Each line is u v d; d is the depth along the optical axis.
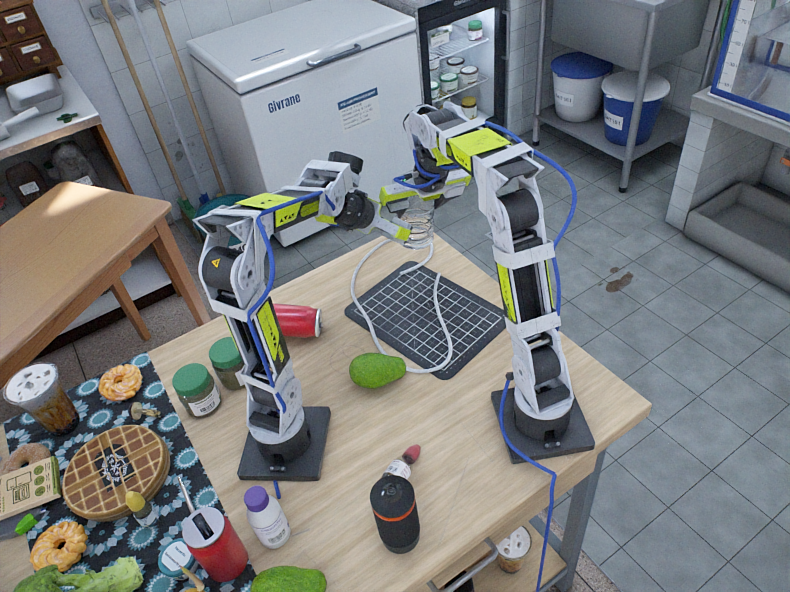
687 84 2.951
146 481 1.011
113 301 2.580
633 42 2.510
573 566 1.544
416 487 0.993
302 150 2.589
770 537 1.692
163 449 1.055
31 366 1.096
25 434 1.156
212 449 1.089
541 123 3.449
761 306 2.309
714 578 1.632
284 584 0.838
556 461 0.999
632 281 2.480
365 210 1.091
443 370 1.159
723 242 2.489
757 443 1.903
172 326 2.586
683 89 2.982
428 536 0.932
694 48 2.671
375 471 1.022
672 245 2.611
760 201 2.625
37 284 1.671
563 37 2.816
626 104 2.703
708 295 2.379
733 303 2.335
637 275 2.502
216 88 2.544
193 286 2.116
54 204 1.969
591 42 2.693
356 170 1.058
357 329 1.265
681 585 1.629
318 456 1.037
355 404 1.127
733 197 2.682
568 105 3.022
